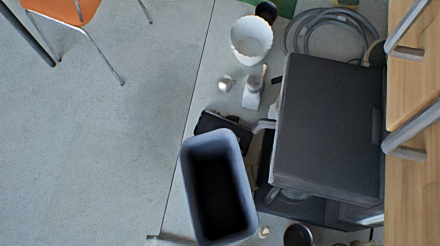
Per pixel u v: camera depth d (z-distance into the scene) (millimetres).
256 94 761
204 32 1988
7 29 2001
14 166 1719
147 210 1641
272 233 728
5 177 1699
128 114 1813
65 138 1769
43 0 1502
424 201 219
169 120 1800
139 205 1649
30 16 1572
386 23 910
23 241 1595
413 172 240
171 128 1785
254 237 725
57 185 1685
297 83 473
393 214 259
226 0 938
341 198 453
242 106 825
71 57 1935
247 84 743
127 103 1835
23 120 1804
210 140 667
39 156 1736
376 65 683
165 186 1681
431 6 253
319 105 462
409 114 266
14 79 1888
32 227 1617
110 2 2065
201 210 665
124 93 1855
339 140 445
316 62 485
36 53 1944
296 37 882
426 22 257
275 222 735
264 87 831
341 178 427
